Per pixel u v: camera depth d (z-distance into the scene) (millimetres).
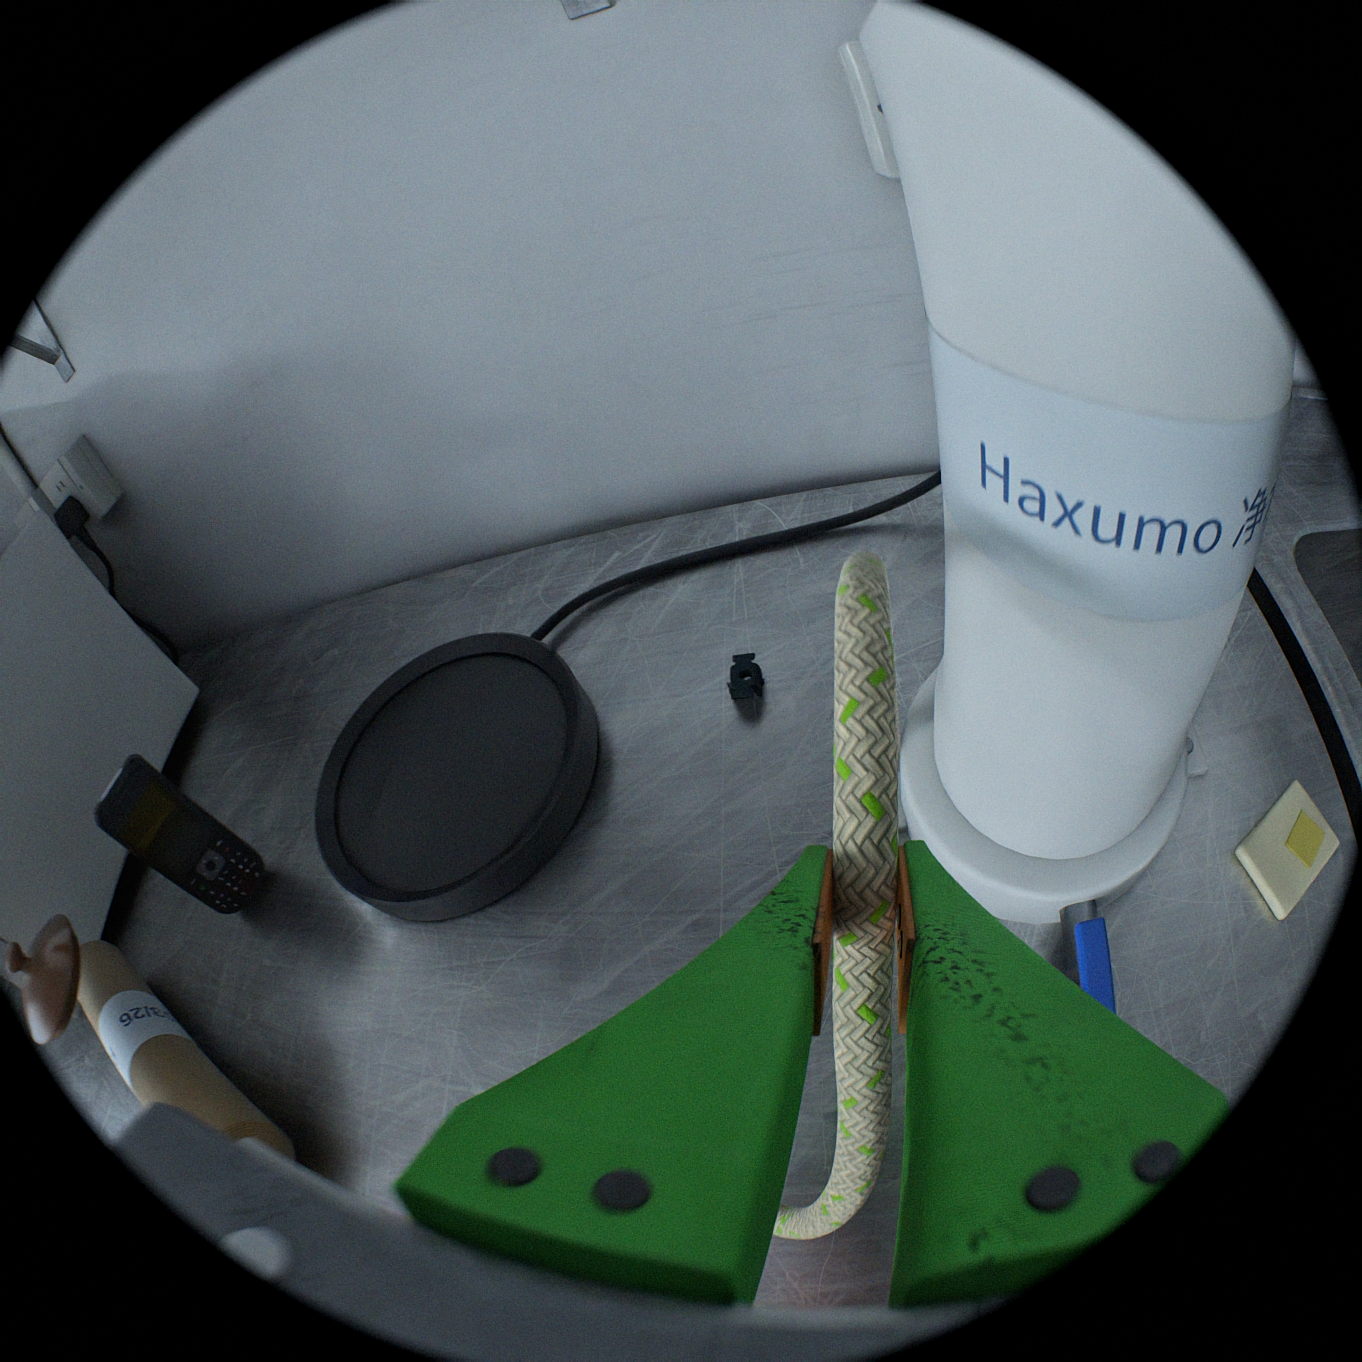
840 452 422
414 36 200
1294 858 161
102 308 313
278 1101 249
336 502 486
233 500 484
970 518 136
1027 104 51
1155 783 164
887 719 101
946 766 218
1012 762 175
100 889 370
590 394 405
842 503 406
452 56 216
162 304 325
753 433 418
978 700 175
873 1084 95
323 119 237
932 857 94
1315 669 207
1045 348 86
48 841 328
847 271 319
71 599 381
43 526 348
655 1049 57
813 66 216
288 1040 275
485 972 276
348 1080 252
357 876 315
